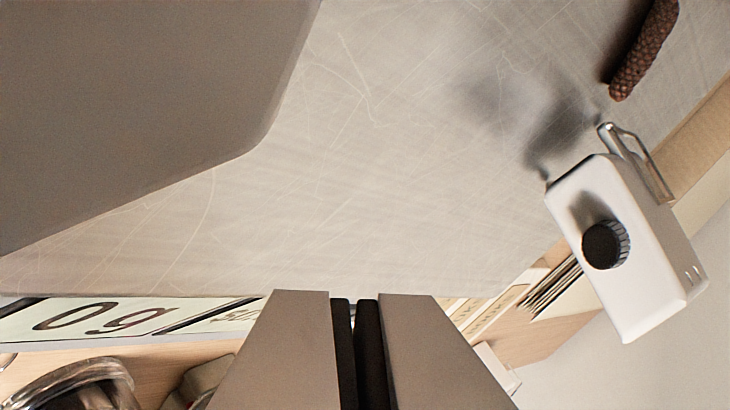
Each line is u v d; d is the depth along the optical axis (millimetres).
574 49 199
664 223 250
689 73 276
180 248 173
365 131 175
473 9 156
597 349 1285
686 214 879
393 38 150
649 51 212
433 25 154
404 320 84
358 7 137
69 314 232
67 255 152
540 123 228
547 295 774
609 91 233
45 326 239
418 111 180
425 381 77
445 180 223
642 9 202
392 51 154
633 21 205
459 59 171
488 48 173
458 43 165
